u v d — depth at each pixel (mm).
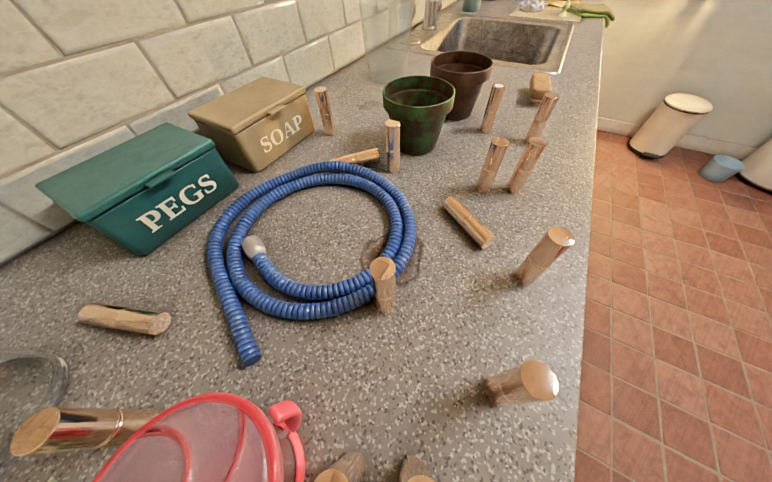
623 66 1757
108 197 247
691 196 1579
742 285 1198
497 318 241
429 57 699
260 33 445
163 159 285
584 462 826
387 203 322
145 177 267
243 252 297
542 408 196
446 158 403
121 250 303
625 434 868
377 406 200
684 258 1299
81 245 310
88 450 187
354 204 343
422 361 219
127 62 317
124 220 265
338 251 295
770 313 1113
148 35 325
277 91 393
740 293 1174
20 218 289
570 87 556
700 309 1131
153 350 230
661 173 1723
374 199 348
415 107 328
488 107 414
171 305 258
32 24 251
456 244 297
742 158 1778
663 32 1566
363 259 287
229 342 233
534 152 293
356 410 198
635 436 864
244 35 423
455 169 385
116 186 257
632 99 1854
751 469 806
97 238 316
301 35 517
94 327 245
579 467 819
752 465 812
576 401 199
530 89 509
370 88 579
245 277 261
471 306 249
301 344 231
